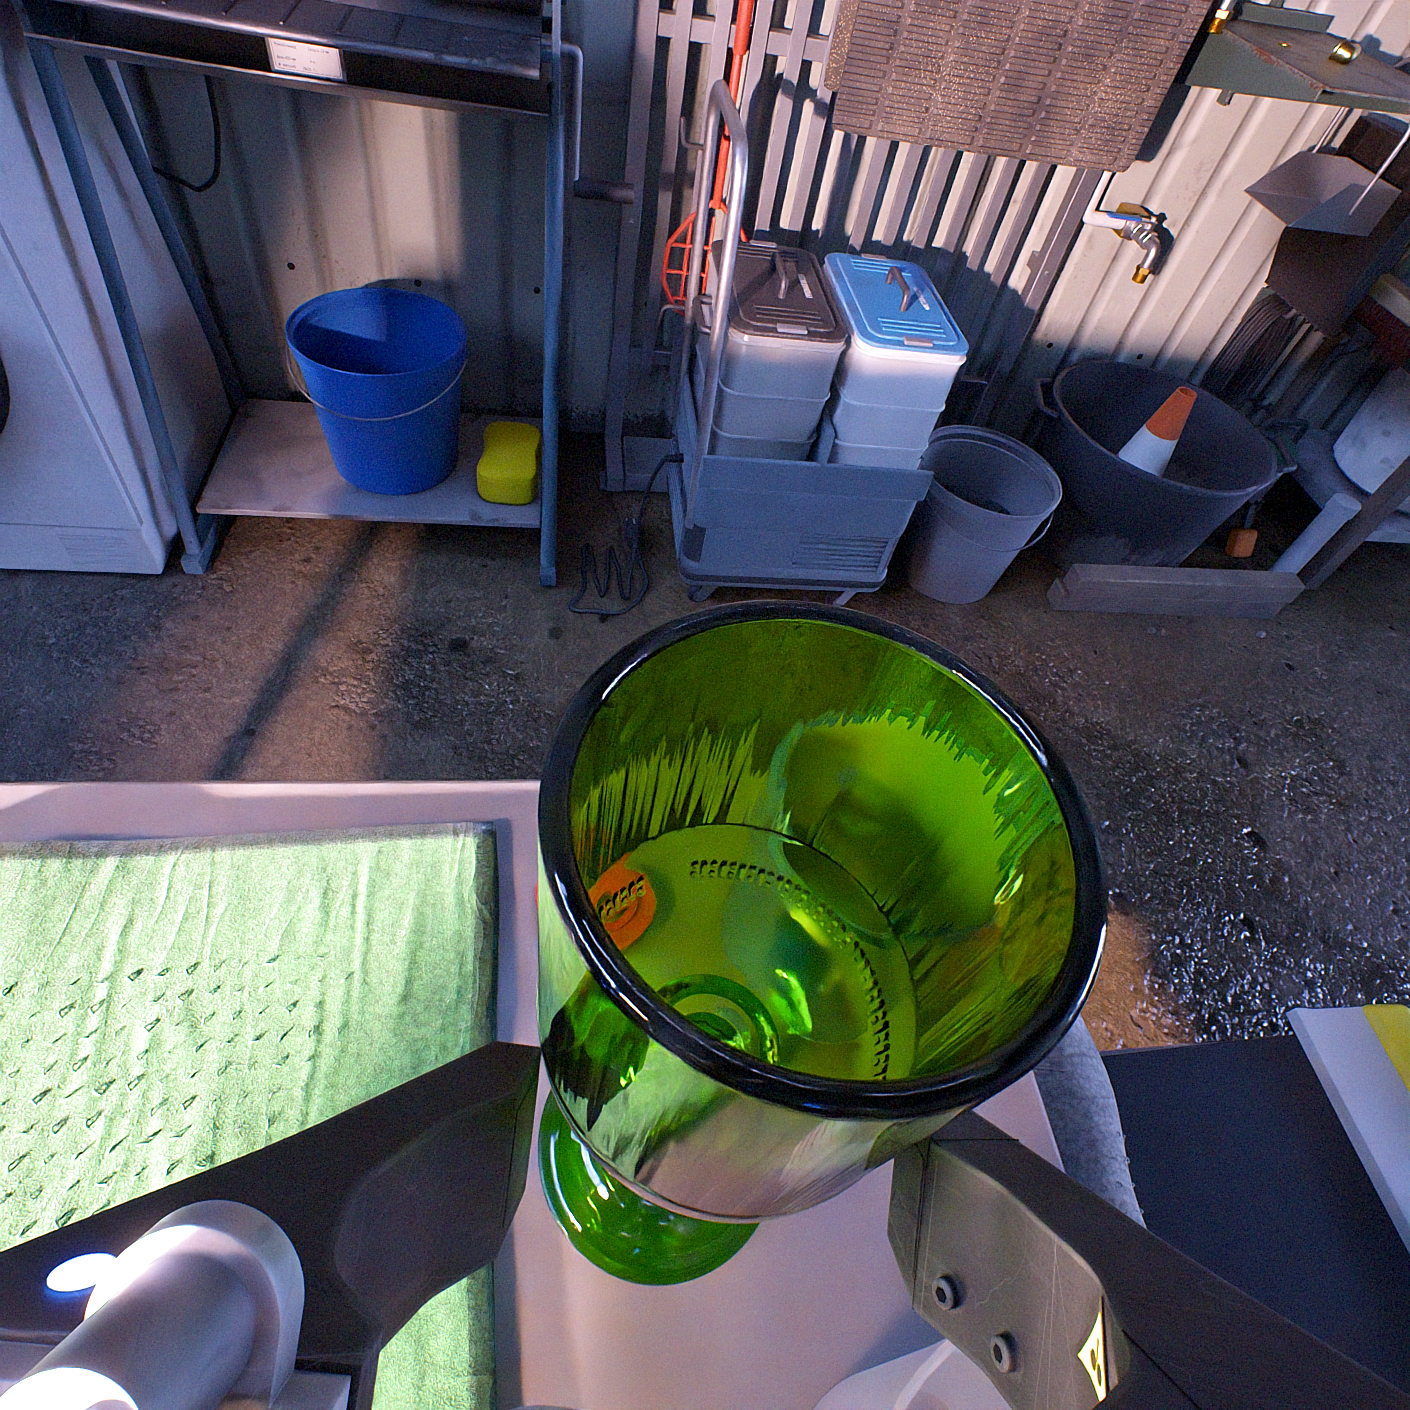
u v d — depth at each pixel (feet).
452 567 5.227
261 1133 0.791
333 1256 0.282
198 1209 0.235
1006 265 5.411
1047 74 4.103
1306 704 5.650
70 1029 0.820
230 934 0.898
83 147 3.579
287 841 0.975
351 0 3.433
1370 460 6.260
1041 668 5.469
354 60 3.804
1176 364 6.385
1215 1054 2.307
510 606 5.091
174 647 4.527
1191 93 4.953
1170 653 5.771
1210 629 6.006
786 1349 0.763
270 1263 0.228
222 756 4.158
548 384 4.442
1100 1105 1.128
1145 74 4.155
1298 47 4.246
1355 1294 1.987
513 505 5.123
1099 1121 1.111
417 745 4.372
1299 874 4.725
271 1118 0.800
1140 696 5.444
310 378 4.450
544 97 3.946
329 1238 0.291
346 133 4.668
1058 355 6.226
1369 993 4.309
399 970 0.903
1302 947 4.418
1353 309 4.884
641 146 4.658
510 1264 0.772
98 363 4.076
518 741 4.484
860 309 4.174
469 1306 0.732
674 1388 0.734
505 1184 0.423
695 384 4.948
